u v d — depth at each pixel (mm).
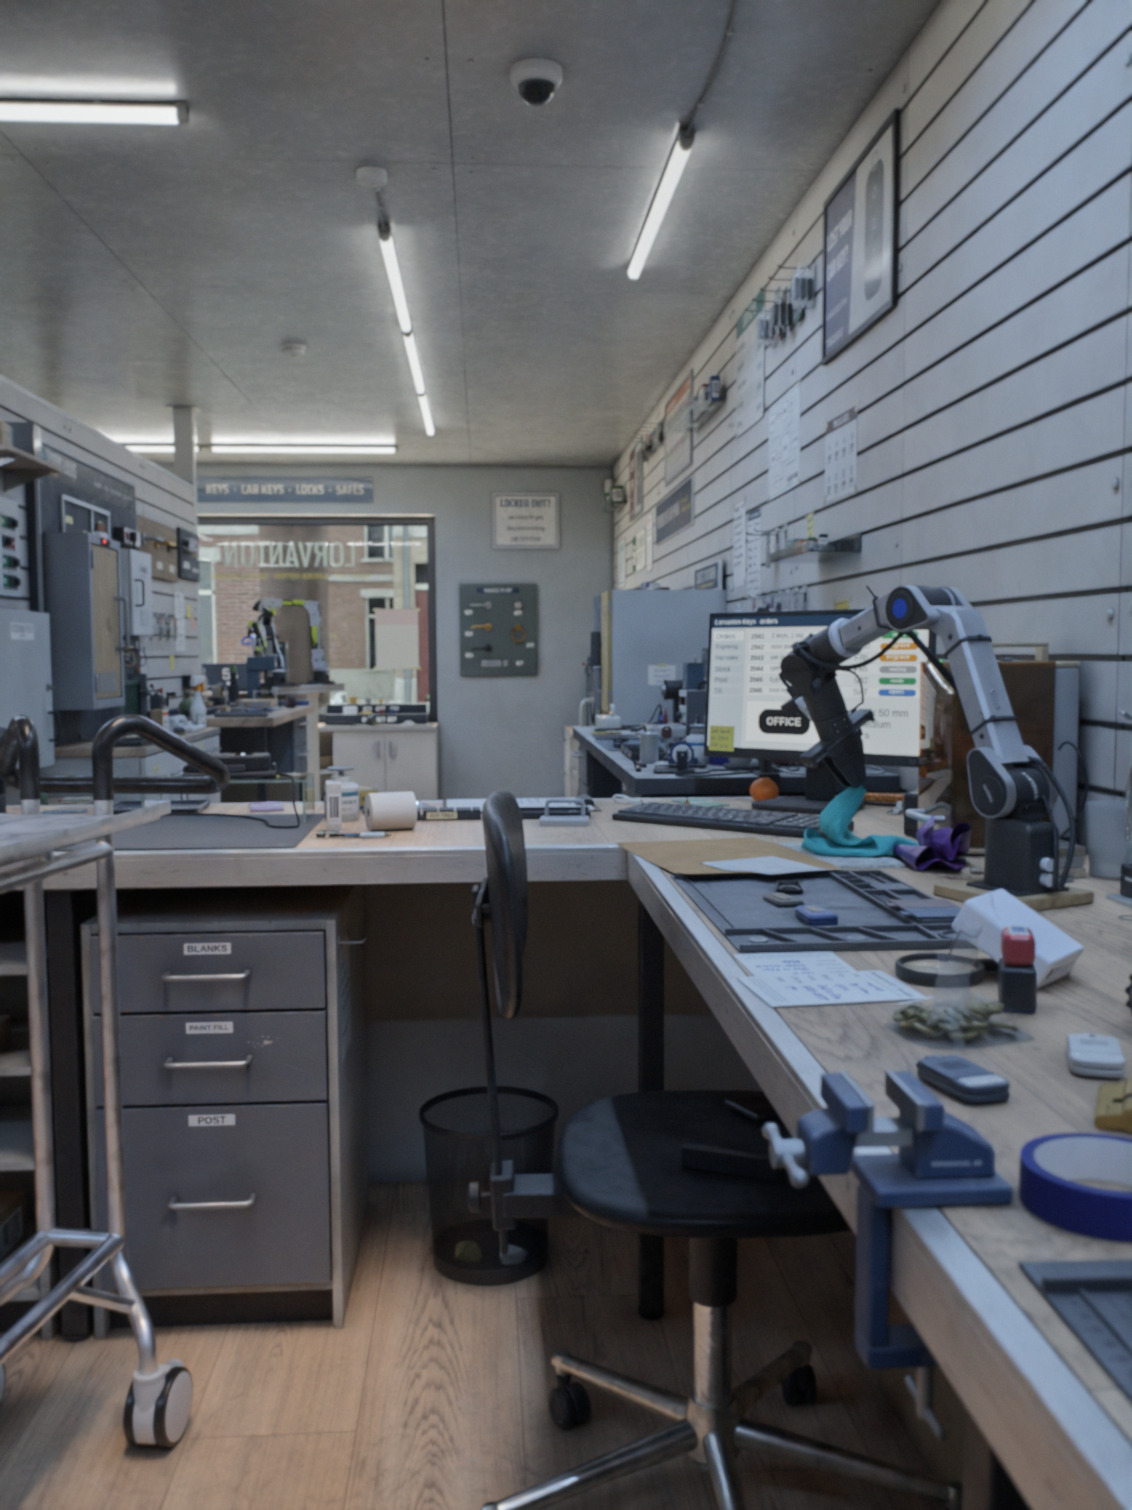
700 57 2853
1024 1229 713
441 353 5658
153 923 2119
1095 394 1996
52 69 2897
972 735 1671
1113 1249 689
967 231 2483
